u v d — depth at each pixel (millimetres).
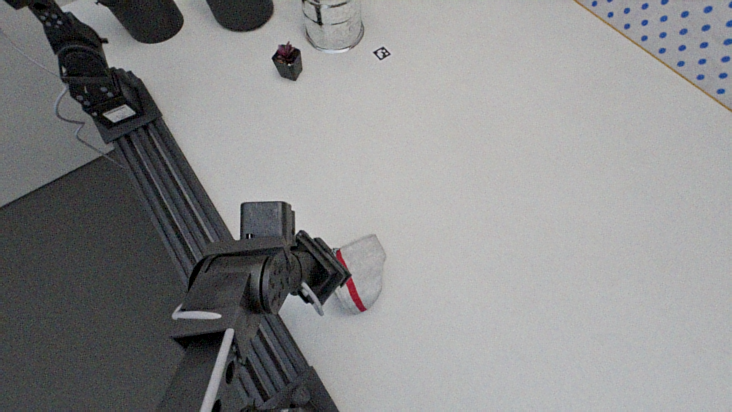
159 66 810
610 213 661
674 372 553
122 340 1342
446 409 533
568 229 648
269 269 274
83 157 1604
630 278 612
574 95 773
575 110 757
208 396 172
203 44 838
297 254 407
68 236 1510
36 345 1336
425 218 658
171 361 1312
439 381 548
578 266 621
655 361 559
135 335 1349
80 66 568
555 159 708
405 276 614
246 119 750
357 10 767
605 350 566
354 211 664
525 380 549
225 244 315
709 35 710
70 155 1555
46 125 1385
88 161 1638
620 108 758
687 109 756
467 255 629
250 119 750
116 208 1562
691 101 765
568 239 641
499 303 596
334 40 797
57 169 1572
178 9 849
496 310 591
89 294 1412
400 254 630
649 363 558
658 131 734
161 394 1269
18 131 1339
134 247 1489
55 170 1570
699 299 597
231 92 779
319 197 676
